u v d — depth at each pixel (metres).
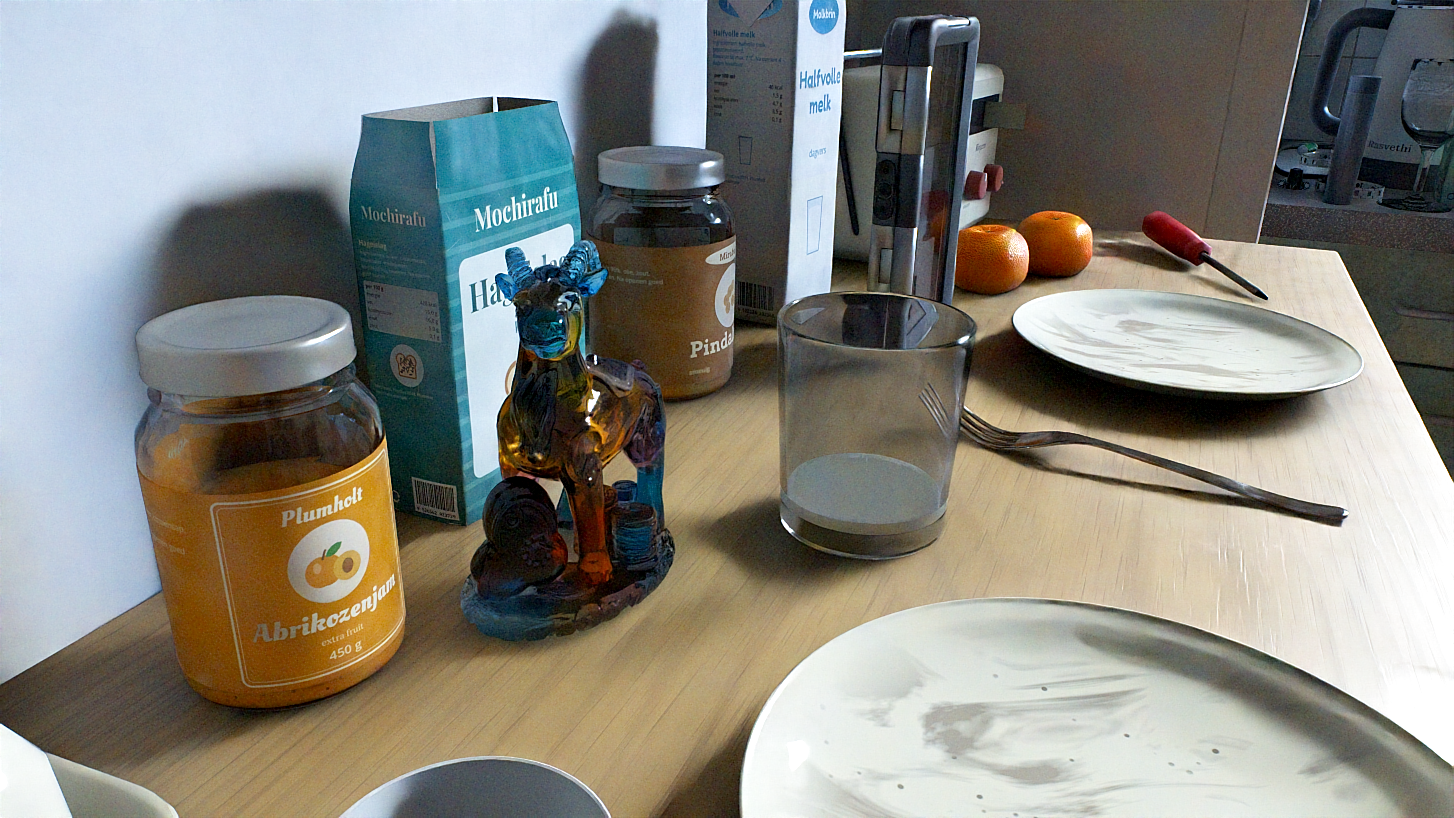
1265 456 0.529
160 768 0.310
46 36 0.329
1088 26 1.038
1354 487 0.498
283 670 0.324
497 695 0.343
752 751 0.292
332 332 0.311
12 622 0.350
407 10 0.476
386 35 0.466
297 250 0.439
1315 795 0.295
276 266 0.430
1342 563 0.432
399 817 0.217
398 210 0.401
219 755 0.315
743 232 0.701
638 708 0.339
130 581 0.390
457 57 0.514
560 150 0.458
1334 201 1.203
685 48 0.743
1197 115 1.027
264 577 0.312
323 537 0.316
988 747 0.315
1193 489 0.493
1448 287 1.200
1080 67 1.054
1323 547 0.444
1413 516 0.471
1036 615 0.360
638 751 0.320
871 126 0.805
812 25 0.650
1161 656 0.346
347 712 0.334
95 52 0.344
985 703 0.332
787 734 0.303
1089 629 0.355
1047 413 0.577
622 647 0.369
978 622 0.357
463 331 0.418
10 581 0.347
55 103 0.335
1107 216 1.092
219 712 0.333
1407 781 0.291
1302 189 1.294
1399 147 1.292
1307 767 0.304
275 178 0.422
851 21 1.087
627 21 0.661
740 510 0.466
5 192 0.325
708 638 0.375
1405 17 1.278
